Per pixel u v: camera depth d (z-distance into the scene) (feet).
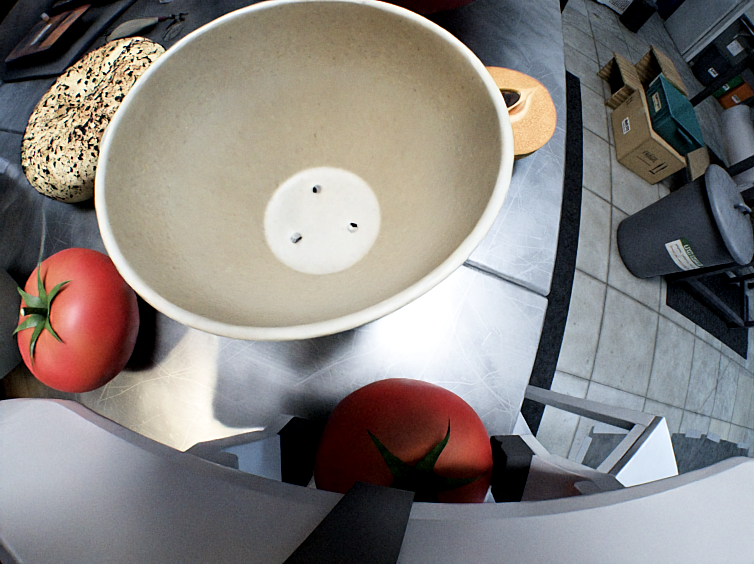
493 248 0.416
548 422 3.186
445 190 0.267
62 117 0.253
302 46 0.240
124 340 0.265
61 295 0.203
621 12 5.550
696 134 2.908
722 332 3.875
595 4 5.520
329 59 0.259
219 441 0.207
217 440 0.208
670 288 3.770
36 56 0.354
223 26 0.183
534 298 0.411
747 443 3.640
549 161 0.459
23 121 0.352
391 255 0.316
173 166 0.229
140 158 0.186
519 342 0.398
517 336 0.399
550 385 3.257
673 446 3.345
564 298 3.449
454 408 0.254
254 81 0.256
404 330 0.383
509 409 0.381
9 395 0.272
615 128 4.110
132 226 0.169
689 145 2.946
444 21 0.502
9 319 0.241
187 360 0.344
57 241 0.336
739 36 3.517
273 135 0.325
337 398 0.360
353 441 0.229
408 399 0.250
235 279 0.262
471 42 0.496
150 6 0.445
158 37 0.425
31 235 0.328
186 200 0.249
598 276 3.590
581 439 3.196
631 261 3.518
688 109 3.054
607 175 3.945
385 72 0.263
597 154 3.997
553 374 3.284
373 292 0.238
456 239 0.190
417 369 0.377
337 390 0.362
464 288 0.401
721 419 3.588
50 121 0.250
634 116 3.571
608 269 3.637
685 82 5.557
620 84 4.429
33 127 0.239
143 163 0.191
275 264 0.348
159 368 0.336
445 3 0.395
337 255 0.374
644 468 0.915
